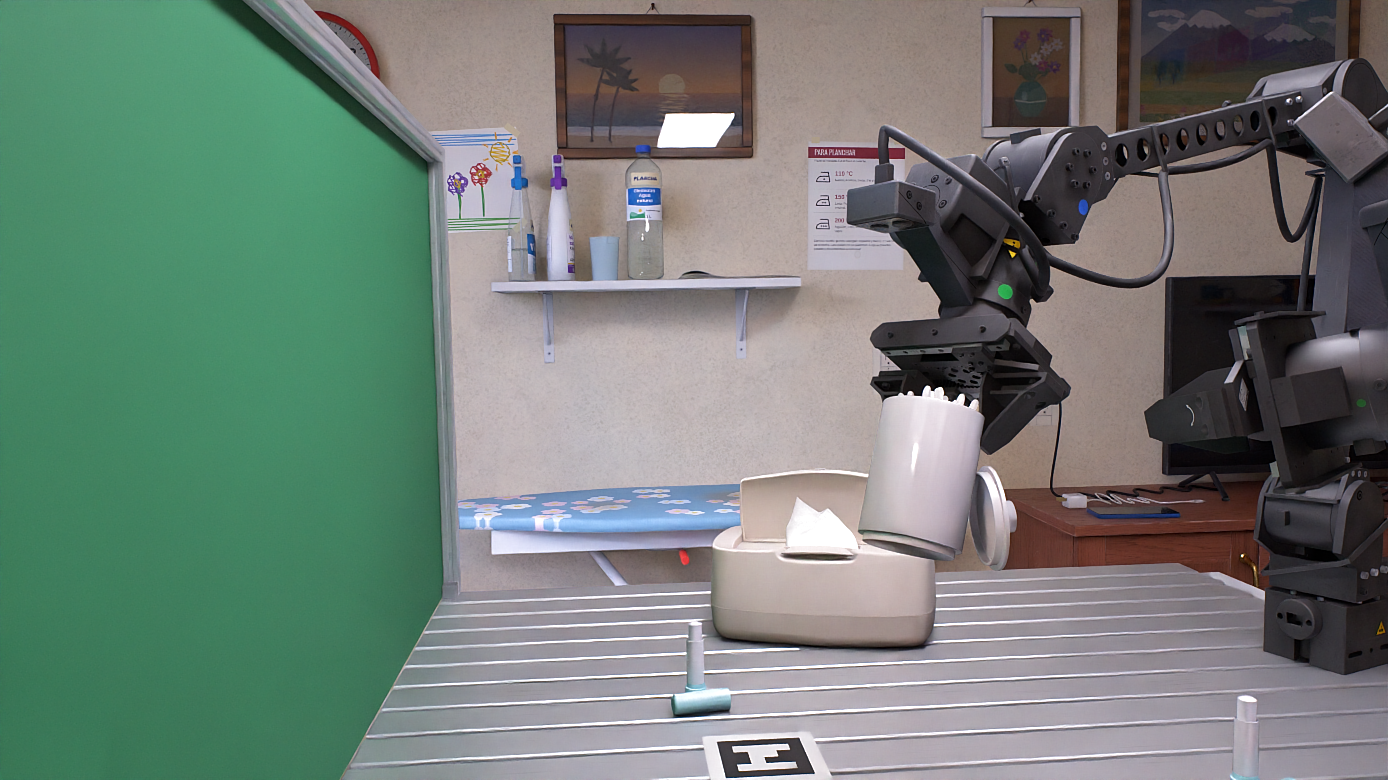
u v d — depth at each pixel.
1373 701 0.937
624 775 0.815
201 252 0.559
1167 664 1.043
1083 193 0.754
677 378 2.297
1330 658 1.013
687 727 0.907
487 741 0.885
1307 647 1.040
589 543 1.976
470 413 2.265
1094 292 2.361
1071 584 1.348
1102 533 1.973
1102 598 1.281
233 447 0.600
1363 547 0.984
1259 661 1.047
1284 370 0.533
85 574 0.426
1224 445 0.544
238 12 0.627
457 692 1.001
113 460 0.453
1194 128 0.857
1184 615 1.214
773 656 1.089
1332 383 0.506
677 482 2.315
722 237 2.281
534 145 2.232
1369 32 2.367
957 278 0.711
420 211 1.249
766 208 2.284
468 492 2.279
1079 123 2.311
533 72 2.220
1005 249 0.738
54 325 0.407
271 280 0.677
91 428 0.434
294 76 0.740
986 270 0.713
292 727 0.697
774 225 2.288
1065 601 1.271
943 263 0.706
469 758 0.853
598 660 1.086
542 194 2.241
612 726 0.921
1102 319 2.368
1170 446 2.237
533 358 2.267
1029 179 0.754
